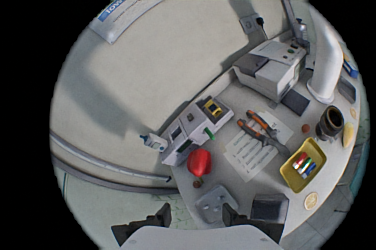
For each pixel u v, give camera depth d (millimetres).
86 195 176
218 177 290
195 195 298
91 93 168
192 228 652
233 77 410
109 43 117
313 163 152
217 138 349
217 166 307
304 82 242
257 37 335
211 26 243
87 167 268
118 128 316
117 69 195
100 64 140
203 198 276
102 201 265
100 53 116
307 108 216
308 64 243
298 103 229
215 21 231
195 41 268
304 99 220
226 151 312
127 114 311
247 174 251
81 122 177
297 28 202
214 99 392
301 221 107
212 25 241
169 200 771
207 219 236
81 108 157
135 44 179
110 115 266
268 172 224
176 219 638
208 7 177
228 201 240
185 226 627
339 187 255
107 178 408
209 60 344
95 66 130
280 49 230
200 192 295
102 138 284
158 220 70
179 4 137
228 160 297
